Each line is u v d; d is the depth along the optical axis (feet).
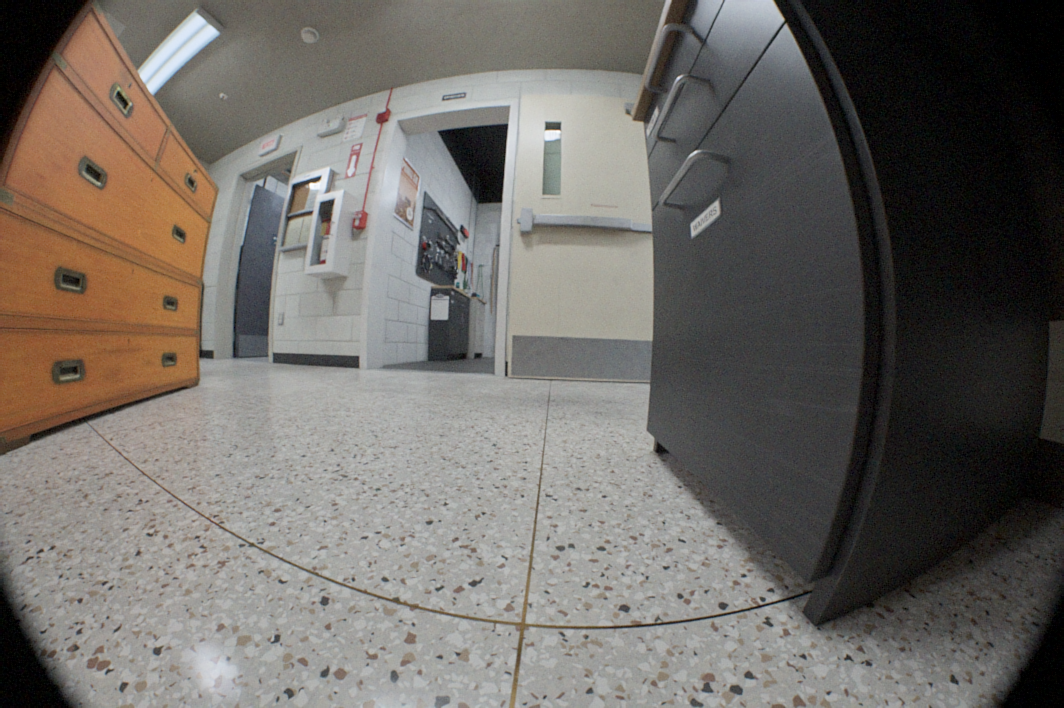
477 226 15.834
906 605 0.277
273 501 0.830
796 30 0.317
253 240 7.832
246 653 0.269
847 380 0.403
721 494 0.838
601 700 0.327
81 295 0.683
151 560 0.330
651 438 2.016
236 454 1.117
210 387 2.614
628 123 5.338
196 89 3.336
